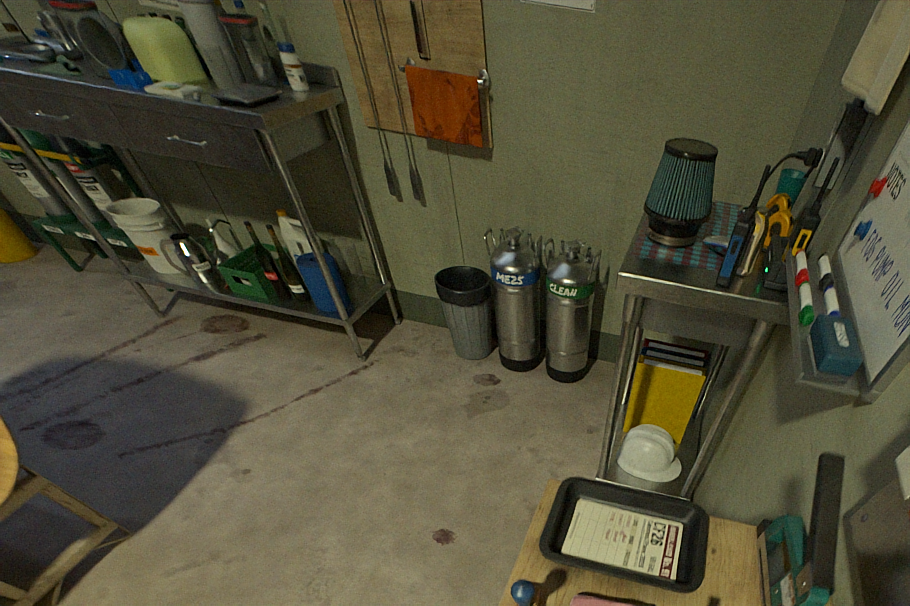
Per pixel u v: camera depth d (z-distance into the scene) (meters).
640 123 1.497
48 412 1.813
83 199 2.129
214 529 1.554
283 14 1.484
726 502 1.097
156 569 1.449
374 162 1.794
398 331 2.336
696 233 0.958
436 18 1.394
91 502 1.579
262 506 1.625
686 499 1.464
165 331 2.183
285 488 1.681
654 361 1.396
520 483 1.786
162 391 1.936
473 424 1.966
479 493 1.740
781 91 1.356
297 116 1.463
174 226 2.192
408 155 1.706
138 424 1.813
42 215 2.409
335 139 1.699
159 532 1.530
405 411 1.981
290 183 1.529
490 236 1.929
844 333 0.536
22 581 1.391
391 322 2.379
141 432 1.789
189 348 2.121
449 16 1.383
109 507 1.573
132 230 1.906
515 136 1.610
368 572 1.502
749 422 1.072
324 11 1.453
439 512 1.671
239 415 1.887
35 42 1.607
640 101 1.452
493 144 1.647
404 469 1.782
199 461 1.725
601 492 0.514
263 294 1.998
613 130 1.530
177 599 1.396
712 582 0.478
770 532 0.478
